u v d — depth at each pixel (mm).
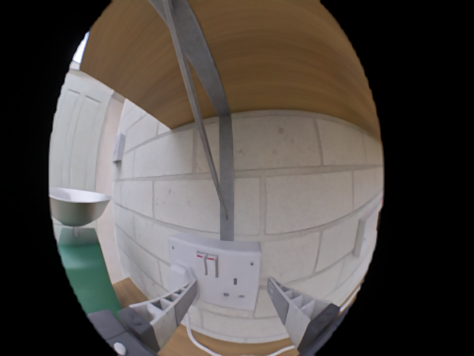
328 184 104
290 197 129
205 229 166
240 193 154
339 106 69
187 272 120
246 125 158
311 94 88
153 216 208
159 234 199
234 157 161
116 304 74
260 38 54
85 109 352
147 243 212
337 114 86
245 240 145
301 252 112
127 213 254
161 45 56
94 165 571
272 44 55
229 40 61
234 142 162
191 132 190
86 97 321
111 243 711
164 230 194
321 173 111
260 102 133
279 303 51
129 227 247
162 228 196
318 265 94
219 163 163
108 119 723
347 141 83
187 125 194
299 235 118
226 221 153
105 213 706
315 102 96
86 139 441
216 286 119
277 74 84
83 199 127
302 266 107
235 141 162
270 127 146
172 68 83
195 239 154
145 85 92
